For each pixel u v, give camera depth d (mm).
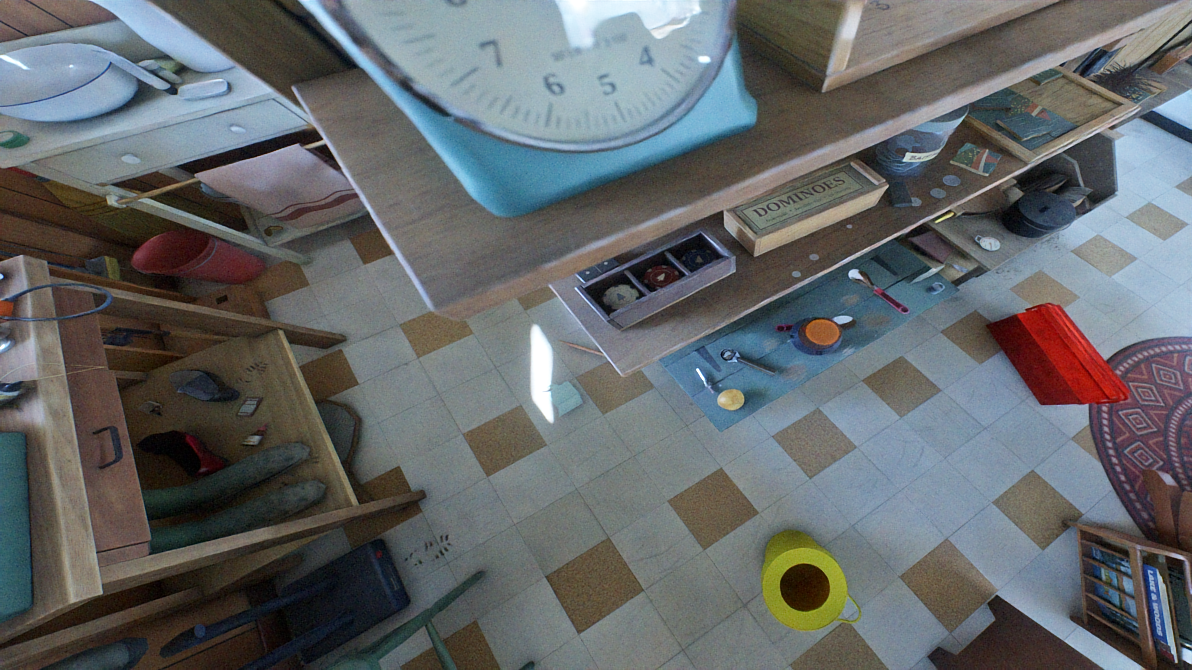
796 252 498
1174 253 1950
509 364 1602
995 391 1603
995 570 1320
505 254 173
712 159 203
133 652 707
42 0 1080
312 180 1438
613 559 1306
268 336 1375
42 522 662
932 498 1416
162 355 1343
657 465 1442
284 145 1661
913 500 1411
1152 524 1392
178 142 1201
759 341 1221
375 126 207
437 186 189
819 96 228
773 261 490
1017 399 1591
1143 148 2297
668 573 1292
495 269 169
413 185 189
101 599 965
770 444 1486
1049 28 268
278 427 1238
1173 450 1511
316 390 1534
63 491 691
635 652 1199
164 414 1247
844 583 1085
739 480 1426
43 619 614
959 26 245
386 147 200
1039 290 1831
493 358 1612
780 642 1218
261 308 1664
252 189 1361
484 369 1590
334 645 1138
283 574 1264
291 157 1340
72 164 1126
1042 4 274
